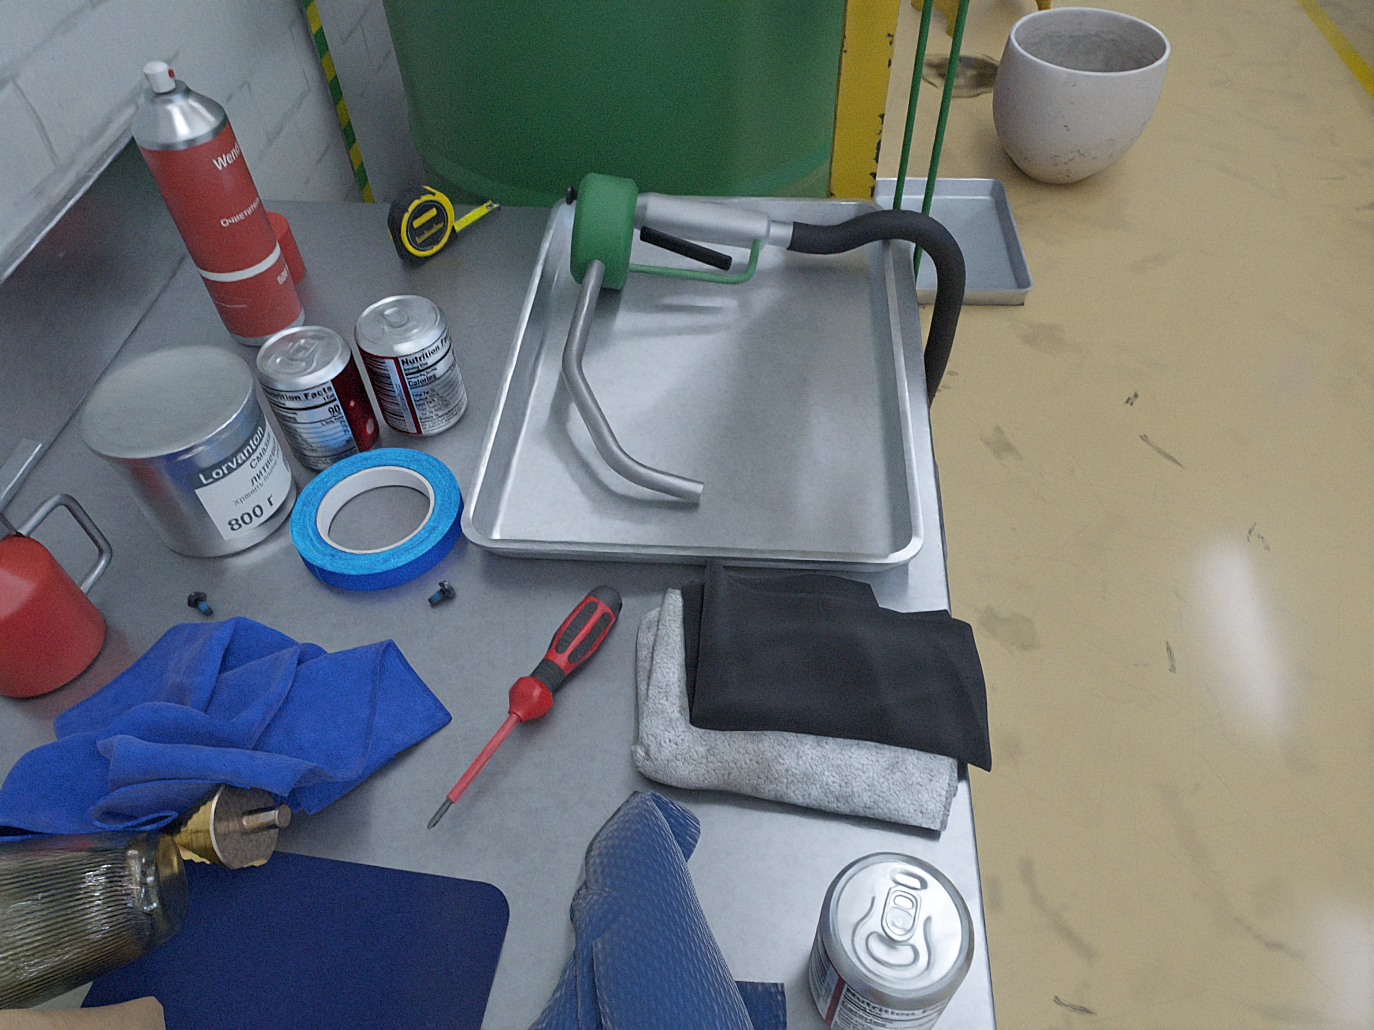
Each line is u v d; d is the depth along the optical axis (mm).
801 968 496
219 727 546
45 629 586
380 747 573
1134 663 1586
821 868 530
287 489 700
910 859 442
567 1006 450
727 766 541
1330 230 2367
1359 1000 1251
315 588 663
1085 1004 1255
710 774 542
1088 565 1719
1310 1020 1237
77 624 609
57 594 591
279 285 809
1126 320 2161
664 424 757
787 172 1107
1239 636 1615
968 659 605
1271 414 1955
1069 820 1416
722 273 885
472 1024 480
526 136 1027
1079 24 2480
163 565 680
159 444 605
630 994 437
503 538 686
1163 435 1924
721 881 526
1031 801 1436
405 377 708
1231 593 1672
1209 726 1509
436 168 1150
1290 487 1827
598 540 682
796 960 499
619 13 916
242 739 555
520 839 544
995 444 1919
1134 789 1445
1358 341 2095
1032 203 2476
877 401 768
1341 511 1785
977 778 1462
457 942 506
